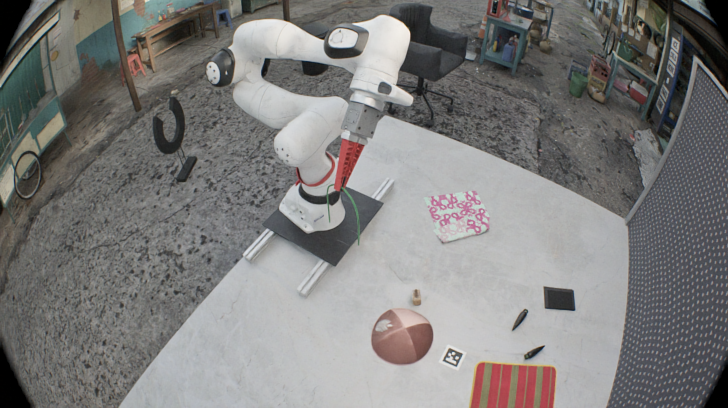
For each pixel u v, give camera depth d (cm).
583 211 118.8
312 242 102.0
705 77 42.9
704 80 44.5
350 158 68.7
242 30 73.5
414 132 148.7
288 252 103.4
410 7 255.4
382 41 59.7
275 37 70.8
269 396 72.0
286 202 108.0
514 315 89.2
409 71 255.6
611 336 80.1
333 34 62.9
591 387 69.1
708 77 40.0
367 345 83.8
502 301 92.7
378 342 81.4
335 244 101.8
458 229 111.1
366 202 113.8
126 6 355.4
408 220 113.7
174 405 65.1
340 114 84.8
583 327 84.1
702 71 44.6
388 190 121.4
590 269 99.3
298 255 102.8
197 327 83.3
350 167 68.7
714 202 42.0
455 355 81.5
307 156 79.1
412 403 72.5
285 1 456.9
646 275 80.2
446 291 95.4
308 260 101.7
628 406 49.9
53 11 175.6
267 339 83.3
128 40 405.9
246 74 85.0
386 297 94.0
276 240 106.4
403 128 150.6
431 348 83.2
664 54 288.3
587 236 109.7
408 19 261.9
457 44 271.5
